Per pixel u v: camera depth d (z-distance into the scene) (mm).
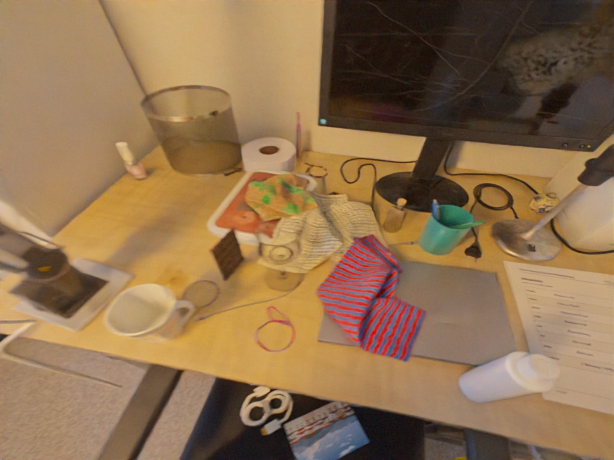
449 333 504
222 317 536
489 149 822
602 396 457
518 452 776
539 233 666
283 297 567
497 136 617
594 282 598
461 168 870
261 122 884
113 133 787
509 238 655
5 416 1037
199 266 614
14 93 563
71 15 636
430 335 501
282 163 787
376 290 493
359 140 874
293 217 642
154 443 984
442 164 889
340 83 588
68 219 711
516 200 774
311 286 584
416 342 493
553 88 531
